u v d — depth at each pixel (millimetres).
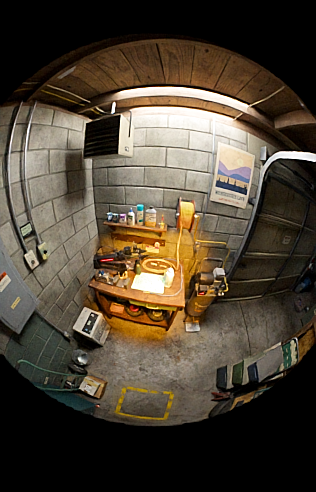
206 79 305
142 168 1108
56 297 774
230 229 1224
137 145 1010
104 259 1027
